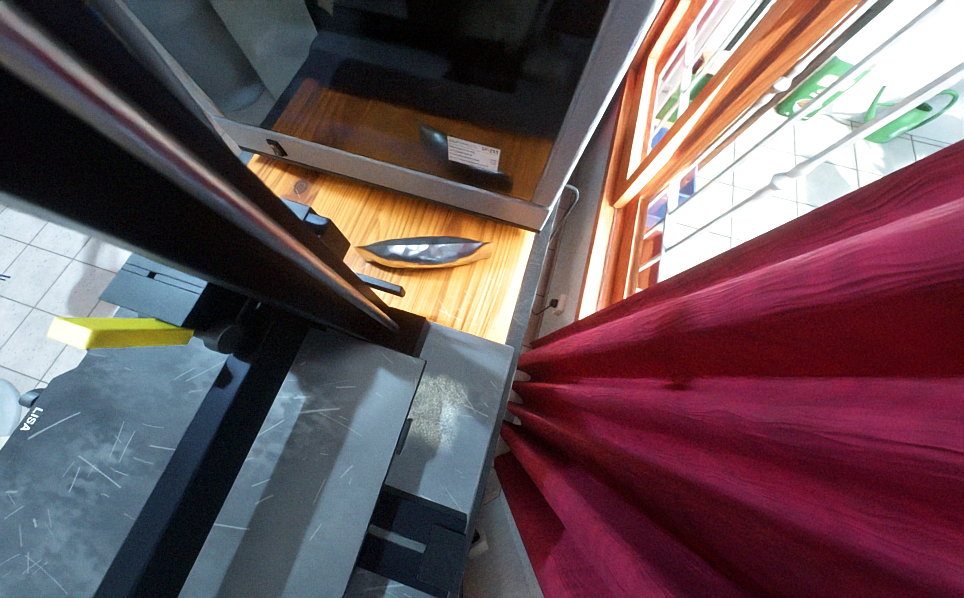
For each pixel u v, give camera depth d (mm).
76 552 208
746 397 179
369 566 229
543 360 633
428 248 355
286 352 205
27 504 216
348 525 216
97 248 1503
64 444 229
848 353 175
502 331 373
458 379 289
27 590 201
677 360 308
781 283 160
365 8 244
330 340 258
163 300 151
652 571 203
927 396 150
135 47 112
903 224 124
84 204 59
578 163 1669
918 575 132
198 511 169
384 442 234
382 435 235
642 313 305
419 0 249
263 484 223
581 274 968
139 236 69
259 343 180
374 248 353
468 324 375
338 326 183
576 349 443
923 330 137
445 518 240
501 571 734
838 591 102
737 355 240
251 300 186
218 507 185
